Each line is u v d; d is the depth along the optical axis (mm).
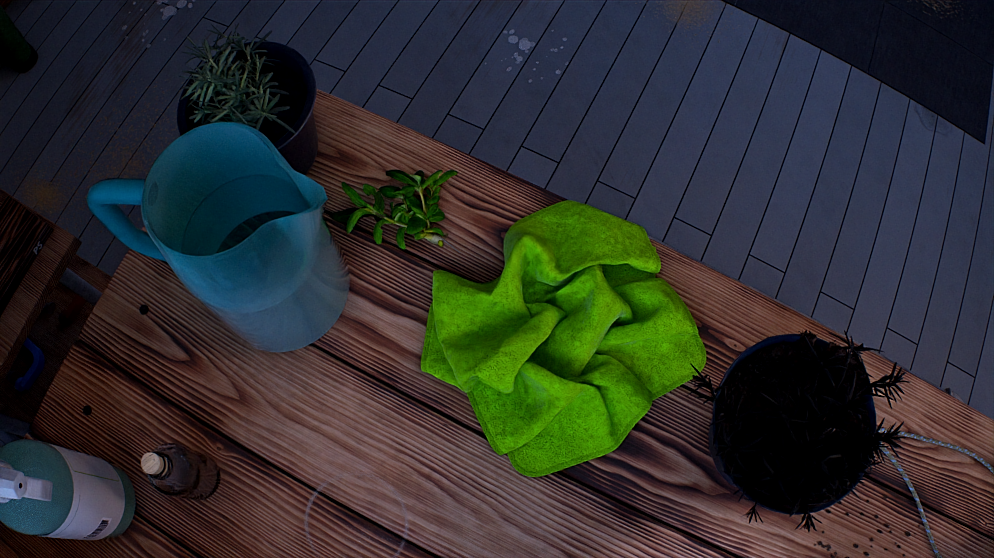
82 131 1675
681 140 1641
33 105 1707
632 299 617
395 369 613
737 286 631
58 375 612
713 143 1639
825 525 568
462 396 606
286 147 593
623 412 593
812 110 1669
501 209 654
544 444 592
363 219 653
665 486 582
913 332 1500
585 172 1617
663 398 603
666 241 1567
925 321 1507
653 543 568
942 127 1662
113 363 623
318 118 685
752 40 1730
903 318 1510
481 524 575
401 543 570
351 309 629
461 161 669
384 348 618
